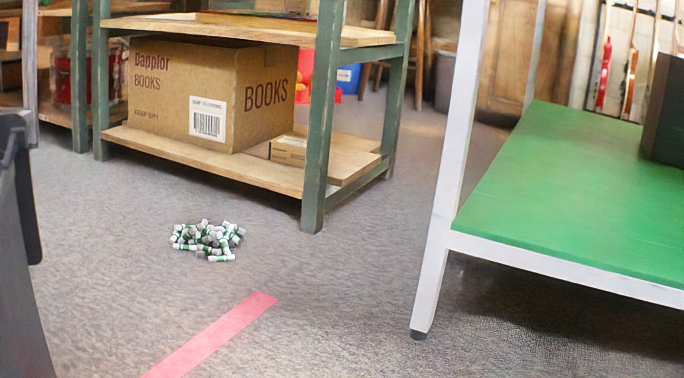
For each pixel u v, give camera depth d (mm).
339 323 874
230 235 1080
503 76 2307
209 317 846
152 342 758
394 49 1368
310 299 936
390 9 2668
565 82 2172
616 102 2419
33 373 416
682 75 1172
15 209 450
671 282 626
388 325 881
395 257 1119
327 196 1205
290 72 1512
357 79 2732
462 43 678
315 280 1000
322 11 1018
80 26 1384
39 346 477
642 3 2413
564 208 858
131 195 1276
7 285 378
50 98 1796
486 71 2330
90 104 1643
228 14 1207
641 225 814
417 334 841
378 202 1401
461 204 1444
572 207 867
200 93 1334
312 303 924
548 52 2177
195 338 786
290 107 1562
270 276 996
